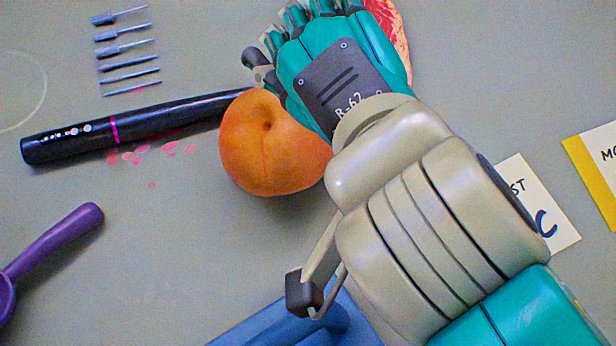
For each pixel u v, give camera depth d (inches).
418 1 28.85
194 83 28.28
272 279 25.27
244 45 28.73
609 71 27.14
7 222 26.79
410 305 12.95
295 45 17.08
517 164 26.05
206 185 26.72
